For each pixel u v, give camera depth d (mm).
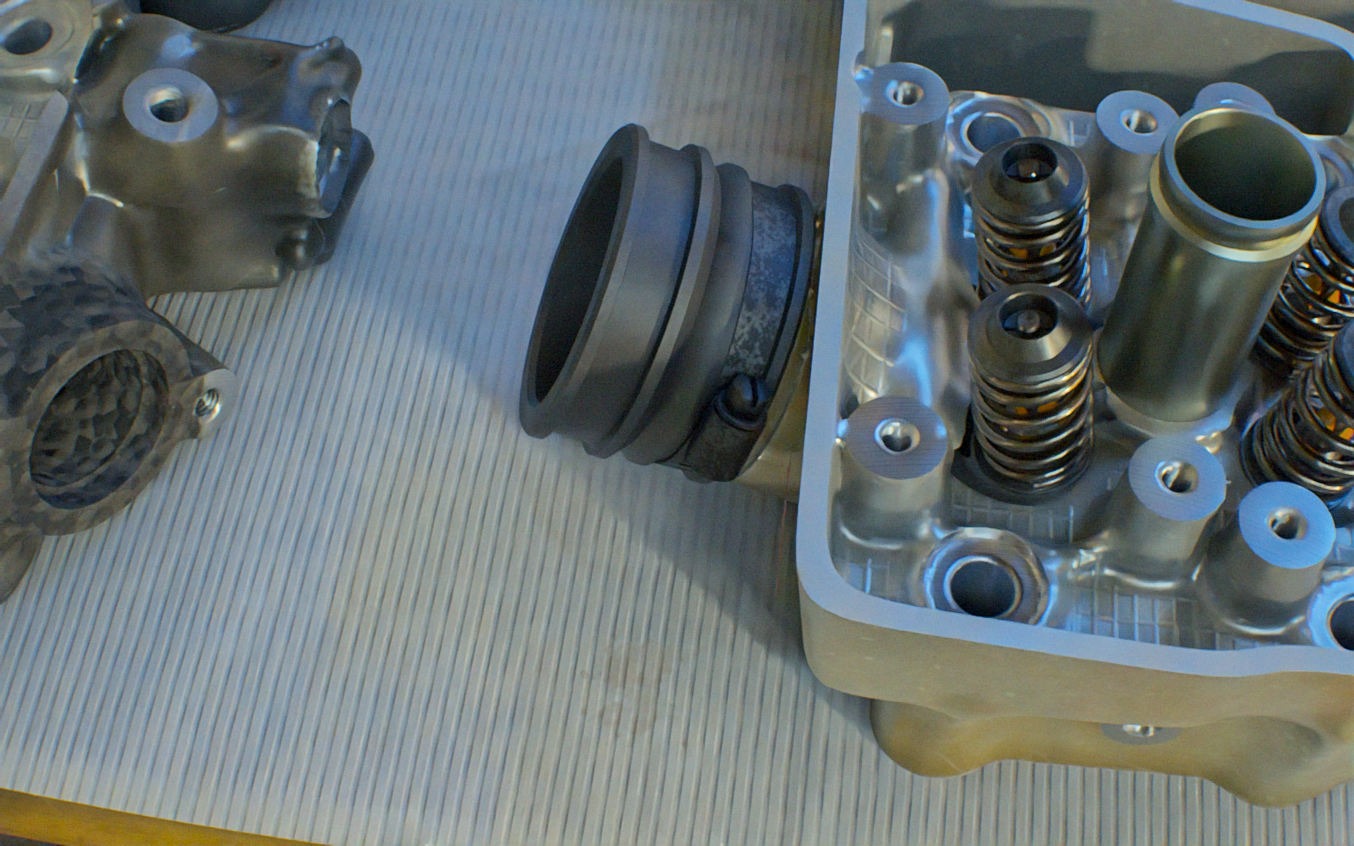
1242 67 394
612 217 366
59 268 356
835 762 358
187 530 382
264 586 375
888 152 360
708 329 322
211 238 392
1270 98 400
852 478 314
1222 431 338
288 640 369
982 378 319
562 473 393
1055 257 338
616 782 354
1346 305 336
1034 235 334
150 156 364
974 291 356
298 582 376
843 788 355
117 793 348
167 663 364
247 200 384
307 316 415
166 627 369
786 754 359
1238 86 363
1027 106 381
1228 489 336
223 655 366
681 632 373
